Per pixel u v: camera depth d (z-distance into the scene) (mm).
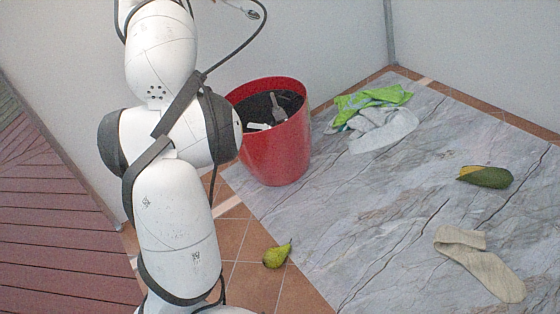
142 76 587
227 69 1412
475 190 1204
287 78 1392
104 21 1146
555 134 1284
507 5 1203
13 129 3924
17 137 3779
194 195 574
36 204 2938
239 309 661
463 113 1457
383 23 1678
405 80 1687
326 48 1588
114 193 1408
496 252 1048
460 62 1476
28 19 1050
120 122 615
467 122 1419
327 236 1216
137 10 663
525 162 1233
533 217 1093
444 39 1483
